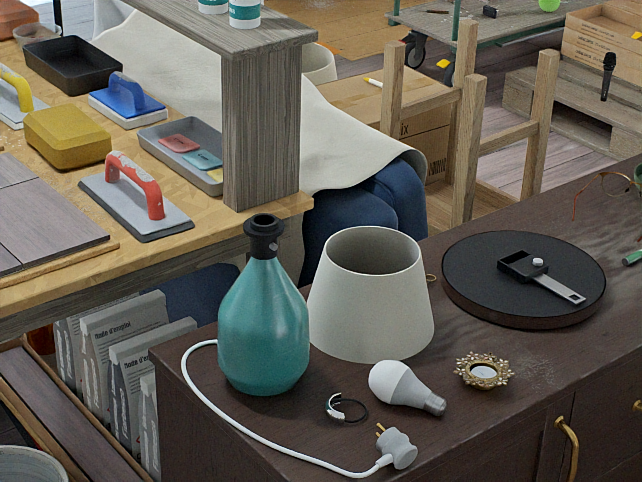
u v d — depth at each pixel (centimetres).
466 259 181.9
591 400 167.4
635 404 176.4
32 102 217.0
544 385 158.2
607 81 407.1
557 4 461.4
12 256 169.8
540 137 255.2
